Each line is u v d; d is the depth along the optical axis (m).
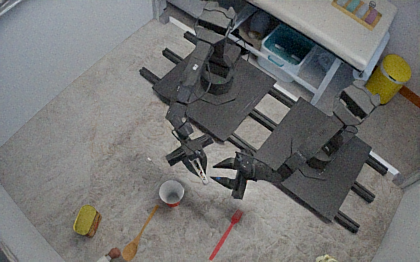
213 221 1.088
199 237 1.057
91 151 1.180
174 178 1.154
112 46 1.416
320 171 1.156
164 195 1.078
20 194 1.069
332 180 1.151
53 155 1.158
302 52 2.435
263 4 1.792
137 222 1.066
